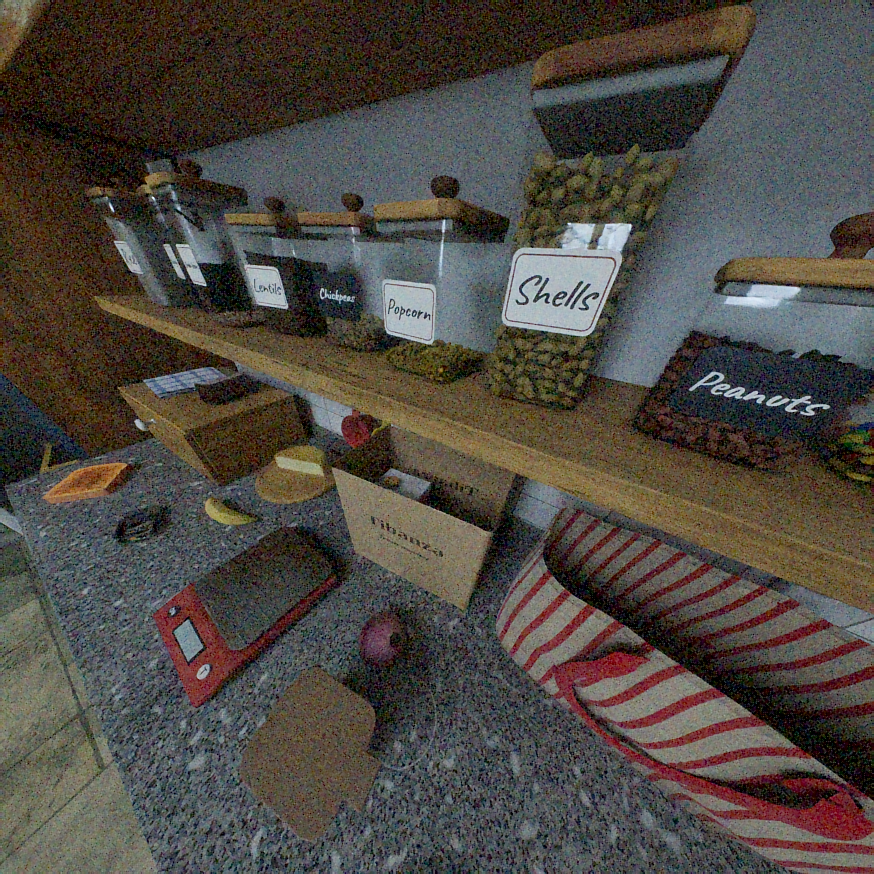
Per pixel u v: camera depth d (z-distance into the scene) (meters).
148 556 0.512
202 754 0.315
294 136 0.407
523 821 0.290
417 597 0.479
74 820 0.725
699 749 0.232
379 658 0.363
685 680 0.215
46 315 0.606
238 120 0.396
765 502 0.160
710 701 0.208
